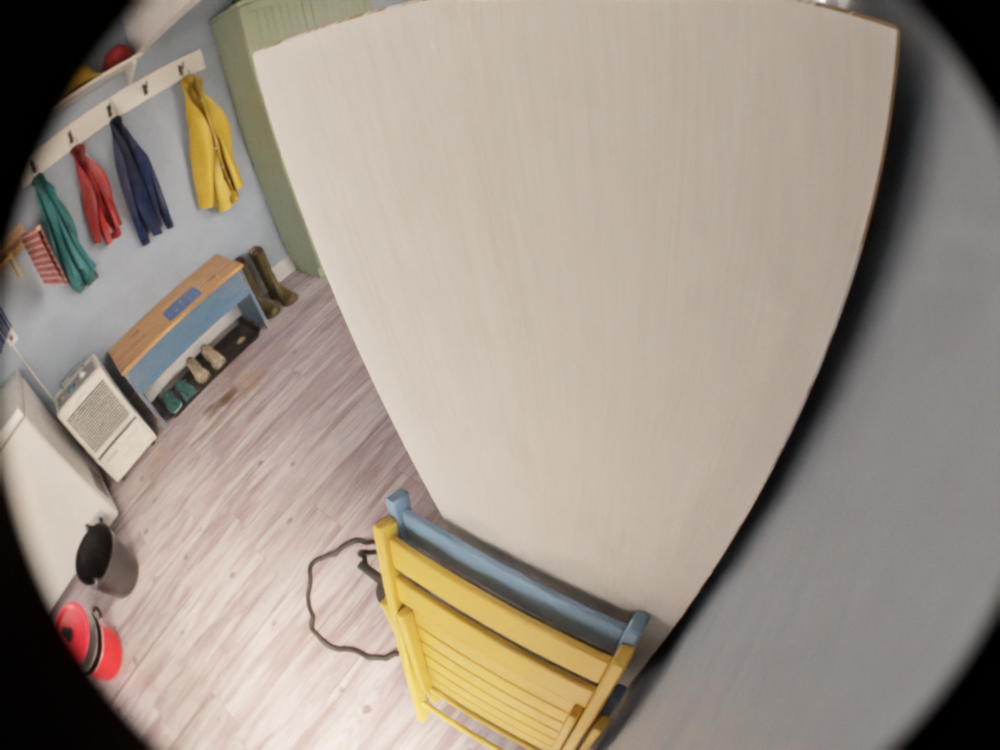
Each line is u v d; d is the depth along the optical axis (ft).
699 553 1.237
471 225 0.869
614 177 0.649
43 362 5.045
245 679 3.951
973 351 0.225
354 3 7.052
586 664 1.828
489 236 0.865
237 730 3.453
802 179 0.494
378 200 0.959
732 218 0.590
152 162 6.046
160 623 4.342
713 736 0.470
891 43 0.306
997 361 0.185
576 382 1.018
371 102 0.773
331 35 0.694
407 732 3.637
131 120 5.286
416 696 3.185
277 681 3.979
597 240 0.744
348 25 0.662
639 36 0.480
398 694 3.946
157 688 3.639
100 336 6.132
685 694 0.894
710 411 0.857
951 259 0.291
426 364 1.324
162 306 6.942
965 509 0.180
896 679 0.166
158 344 6.390
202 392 7.454
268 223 8.929
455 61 0.633
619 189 0.659
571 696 2.007
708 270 0.668
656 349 0.832
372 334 1.386
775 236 0.569
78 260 5.016
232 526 5.476
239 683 3.903
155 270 6.898
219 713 3.573
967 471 0.193
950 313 0.282
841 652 0.269
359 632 4.458
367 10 7.371
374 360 1.501
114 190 5.550
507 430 1.326
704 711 0.614
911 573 0.220
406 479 5.860
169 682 3.743
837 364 0.800
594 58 0.532
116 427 5.773
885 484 0.344
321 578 4.940
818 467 0.685
